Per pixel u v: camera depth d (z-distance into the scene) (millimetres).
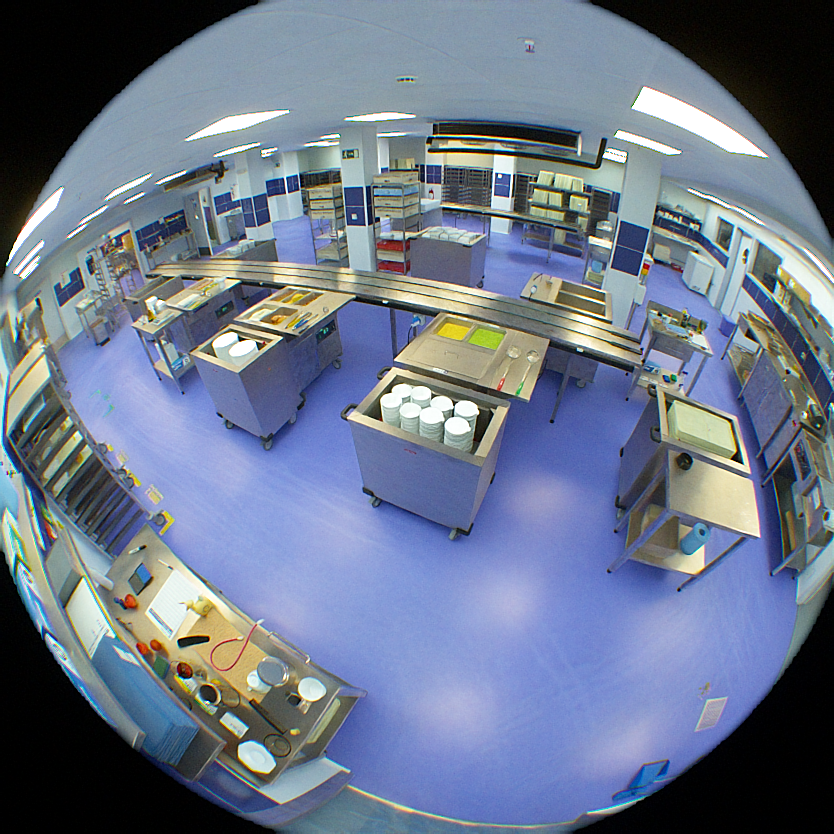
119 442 2900
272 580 2041
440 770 1156
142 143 894
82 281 5037
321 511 2468
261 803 363
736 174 1216
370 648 1752
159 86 327
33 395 997
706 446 1737
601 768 979
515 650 1724
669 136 1243
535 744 1240
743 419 3130
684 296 5953
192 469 2701
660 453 1814
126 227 8083
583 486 2602
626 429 3056
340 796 956
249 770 579
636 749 1013
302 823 645
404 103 1935
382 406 1973
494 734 1326
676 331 2731
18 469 864
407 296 3038
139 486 2508
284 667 851
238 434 3030
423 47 649
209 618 1051
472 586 2057
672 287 6273
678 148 1512
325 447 2929
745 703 761
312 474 2717
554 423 3127
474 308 2863
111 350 4492
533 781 1024
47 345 3217
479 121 3211
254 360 2355
